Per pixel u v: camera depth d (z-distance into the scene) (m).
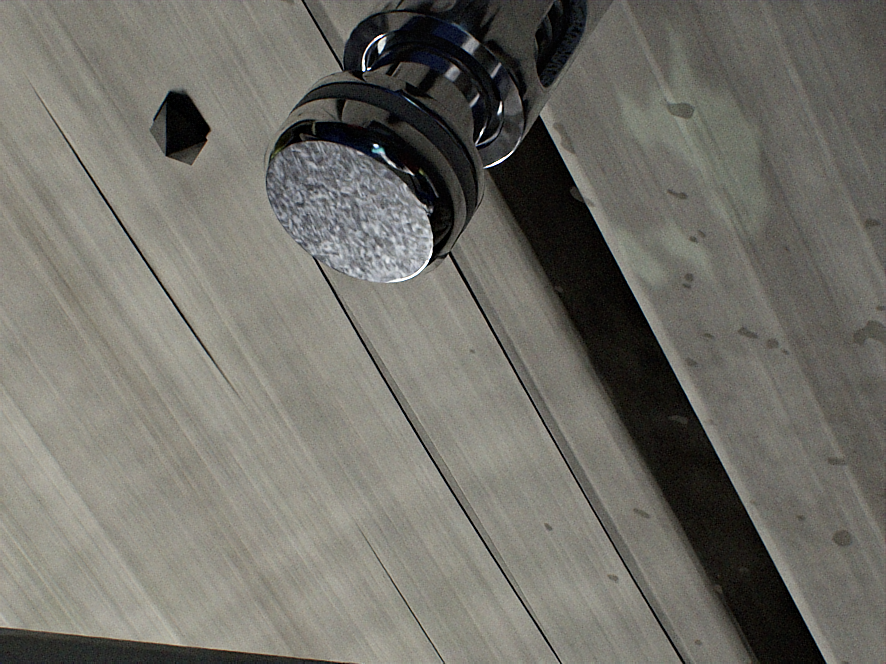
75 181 0.213
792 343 0.188
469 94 0.149
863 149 0.172
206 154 0.203
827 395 0.190
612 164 0.183
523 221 0.194
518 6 0.150
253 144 0.200
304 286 0.210
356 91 0.144
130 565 0.253
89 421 0.238
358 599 0.239
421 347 0.208
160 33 0.196
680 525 0.211
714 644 0.219
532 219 0.194
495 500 0.219
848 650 0.211
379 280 0.149
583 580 0.221
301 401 0.221
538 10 0.151
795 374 0.190
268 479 0.232
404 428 0.217
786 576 0.208
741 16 0.168
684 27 0.171
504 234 0.195
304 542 0.236
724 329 0.190
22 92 0.208
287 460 0.228
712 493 0.213
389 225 0.145
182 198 0.209
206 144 0.202
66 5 0.198
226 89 0.197
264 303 0.214
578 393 0.204
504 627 0.232
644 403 0.205
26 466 0.249
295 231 0.149
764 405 0.194
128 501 0.245
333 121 0.142
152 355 0.226
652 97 0.177
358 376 0.215
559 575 0.222
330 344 0.214
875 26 0.164
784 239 0.181
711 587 0.215
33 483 0.250
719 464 0.214
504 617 0.230
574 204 0.198
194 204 0.208
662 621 0.220
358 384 0.216
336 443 0.223
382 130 0.142
